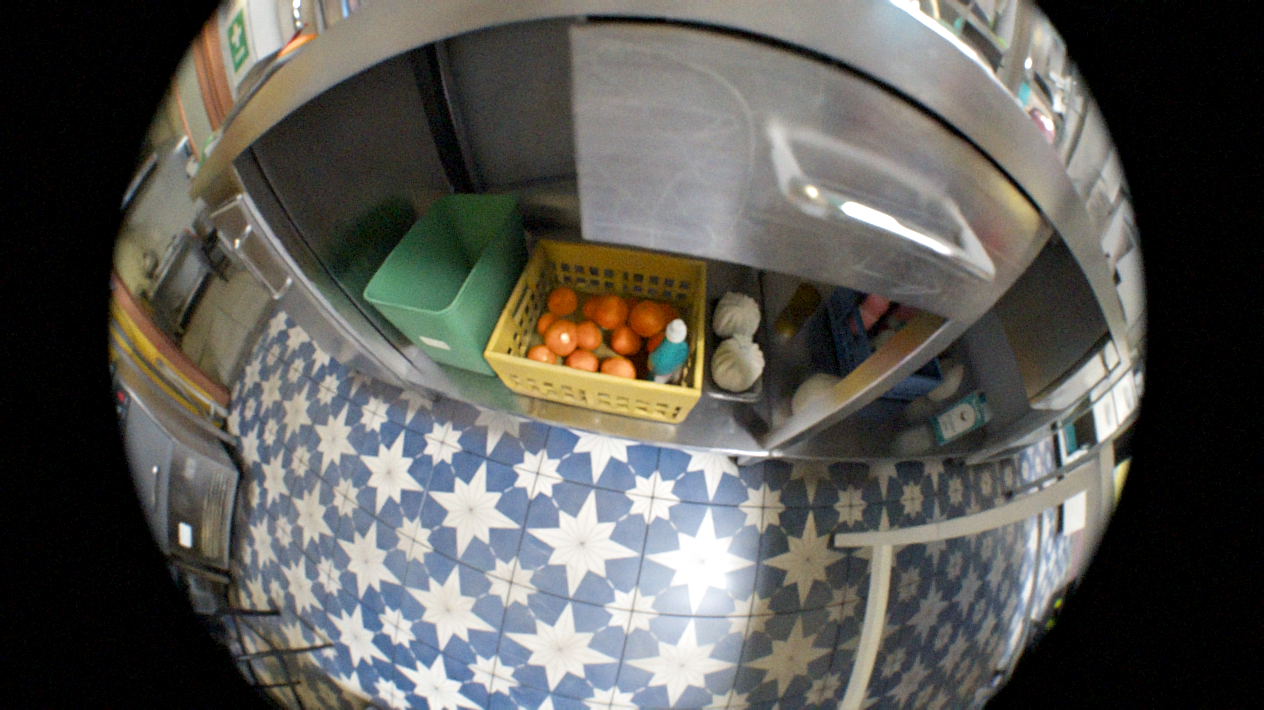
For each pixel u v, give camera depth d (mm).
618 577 591
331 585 425
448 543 598
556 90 611
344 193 384
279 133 201
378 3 57
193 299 987
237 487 457
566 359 690
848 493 686
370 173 432
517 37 494
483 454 745
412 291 586
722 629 505
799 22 65
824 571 566
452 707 294
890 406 642
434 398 790
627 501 700
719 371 634
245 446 573
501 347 559
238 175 154
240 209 190
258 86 73
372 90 349
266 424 659
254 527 406
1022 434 392
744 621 513
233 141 90
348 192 393
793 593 543
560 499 696
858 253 150
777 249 165
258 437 618
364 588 461
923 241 91
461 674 378
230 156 103
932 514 595
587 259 700
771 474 735
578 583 578
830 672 366
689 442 607
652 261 671
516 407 636
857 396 330
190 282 911
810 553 602
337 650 281
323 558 469
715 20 73
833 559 582
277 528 456
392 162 480
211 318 910
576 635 497
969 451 534
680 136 124
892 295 167
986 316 655
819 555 595
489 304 572
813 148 112
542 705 358
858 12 51
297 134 237
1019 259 97
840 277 169
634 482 728
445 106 587
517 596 544
